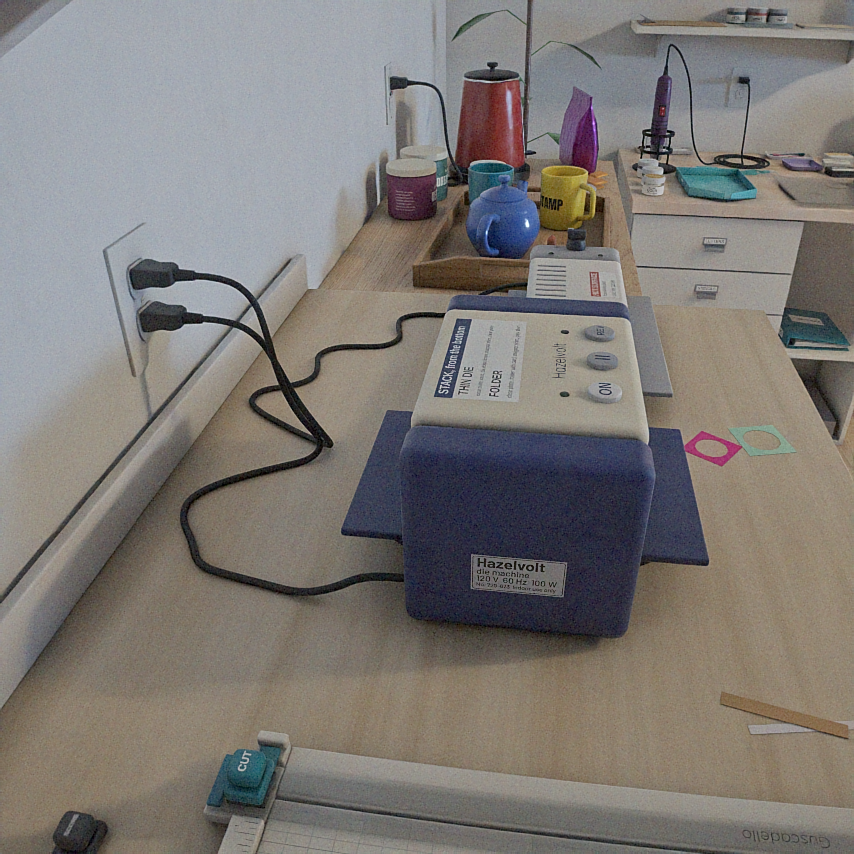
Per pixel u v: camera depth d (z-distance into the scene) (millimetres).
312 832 394
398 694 484
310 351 896
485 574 491
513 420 478
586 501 449
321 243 1178
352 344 897
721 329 931
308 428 693
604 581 480
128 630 532
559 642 518
